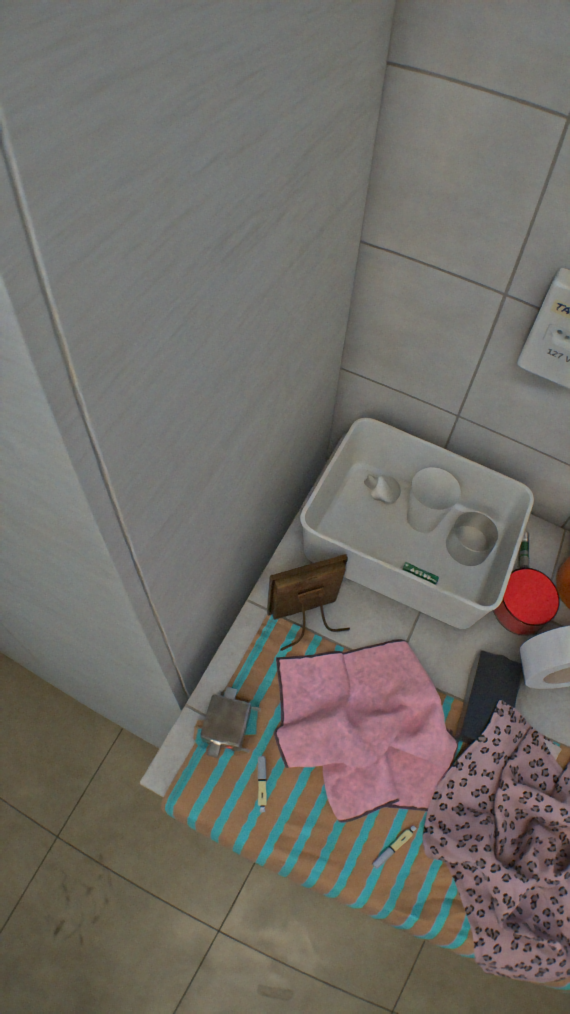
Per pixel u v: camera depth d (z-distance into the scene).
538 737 0.675
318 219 0.493
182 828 1.395
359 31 0.387
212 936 1.267
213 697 0.671
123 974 1.206
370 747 0.639
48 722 1.505
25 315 0.237
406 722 0.689
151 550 0.471
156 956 1.234
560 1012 1.179
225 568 0.695
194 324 0.378
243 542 0.721
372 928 1.291
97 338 0.290
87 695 1.240
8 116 0.176
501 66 0.428
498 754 0.658
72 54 0.186
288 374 0.607
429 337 0.702
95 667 0.853
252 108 0.316
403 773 0.662
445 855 0.596
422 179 0.547
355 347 0.769
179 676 0.715
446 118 0.487
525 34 0.398
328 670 0.717
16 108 0.178
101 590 0.493
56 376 0.276
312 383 0.708
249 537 0.738
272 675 0.718
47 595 0.619
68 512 0.382
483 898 0.593
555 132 0.451
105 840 1.366
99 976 1.198
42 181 0.207
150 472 0.413
